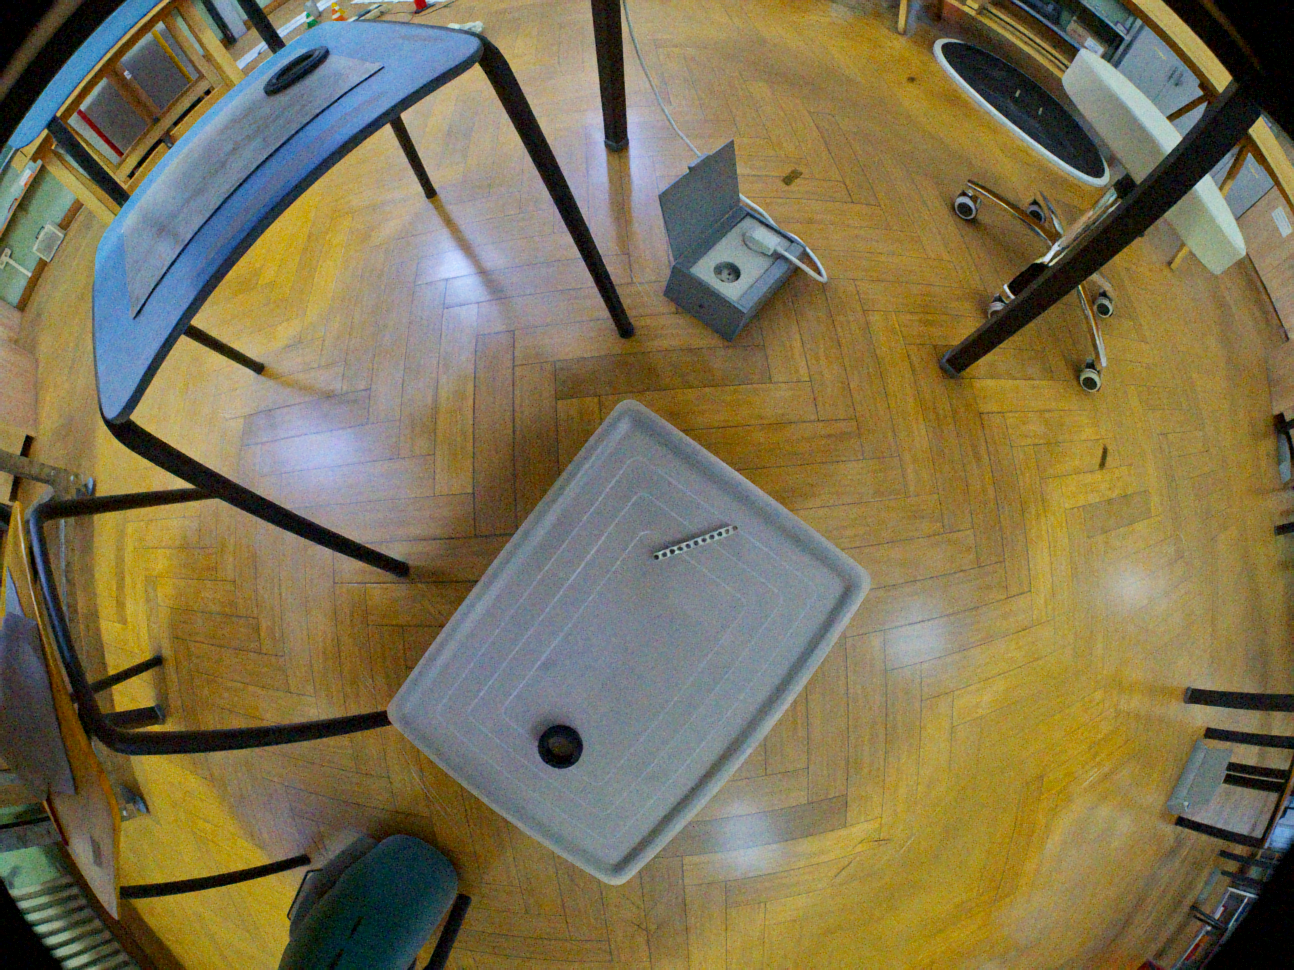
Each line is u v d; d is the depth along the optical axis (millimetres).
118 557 609
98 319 192
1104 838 420
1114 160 801
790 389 628
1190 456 580
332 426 640
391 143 772
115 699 540
